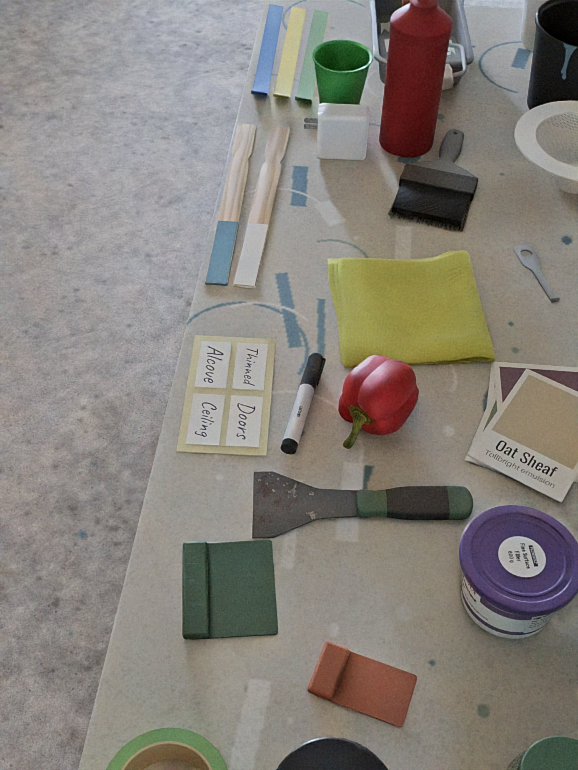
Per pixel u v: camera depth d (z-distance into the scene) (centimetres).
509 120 141.8
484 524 86.7
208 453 100.6
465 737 81.4
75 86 282.9
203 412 104.0
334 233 124.4
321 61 136.1
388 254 121.8
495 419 103.5
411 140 133.1
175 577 90.9
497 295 117.2
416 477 99.0
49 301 223.4
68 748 155.7
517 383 106.9
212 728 81.5
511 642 87.2
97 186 252.0
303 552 92.9
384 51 147.9
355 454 100.9
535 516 87.2
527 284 118.5
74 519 184.3
